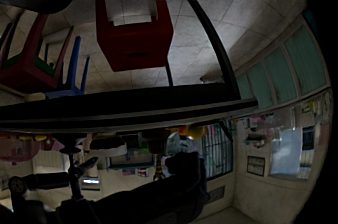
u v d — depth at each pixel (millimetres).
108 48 448
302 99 397
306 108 343
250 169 1597
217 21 747
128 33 383
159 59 556
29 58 409
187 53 1262
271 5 326
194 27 860
